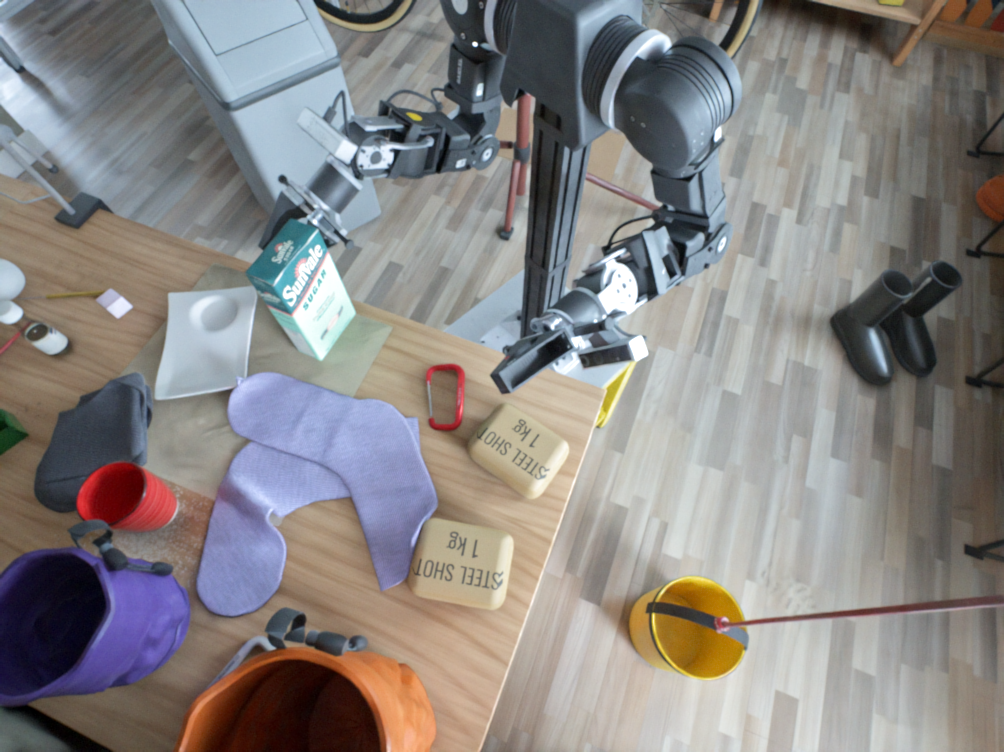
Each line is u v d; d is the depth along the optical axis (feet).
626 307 2.047
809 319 6.121
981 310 6.226
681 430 5.467
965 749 4.267
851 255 6.565
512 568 2.021
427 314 6.050
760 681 4.456
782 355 5.896
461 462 2.206
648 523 5.032
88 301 2.530
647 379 5.727
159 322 2.485
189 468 2.168
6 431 2.132
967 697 4.433
